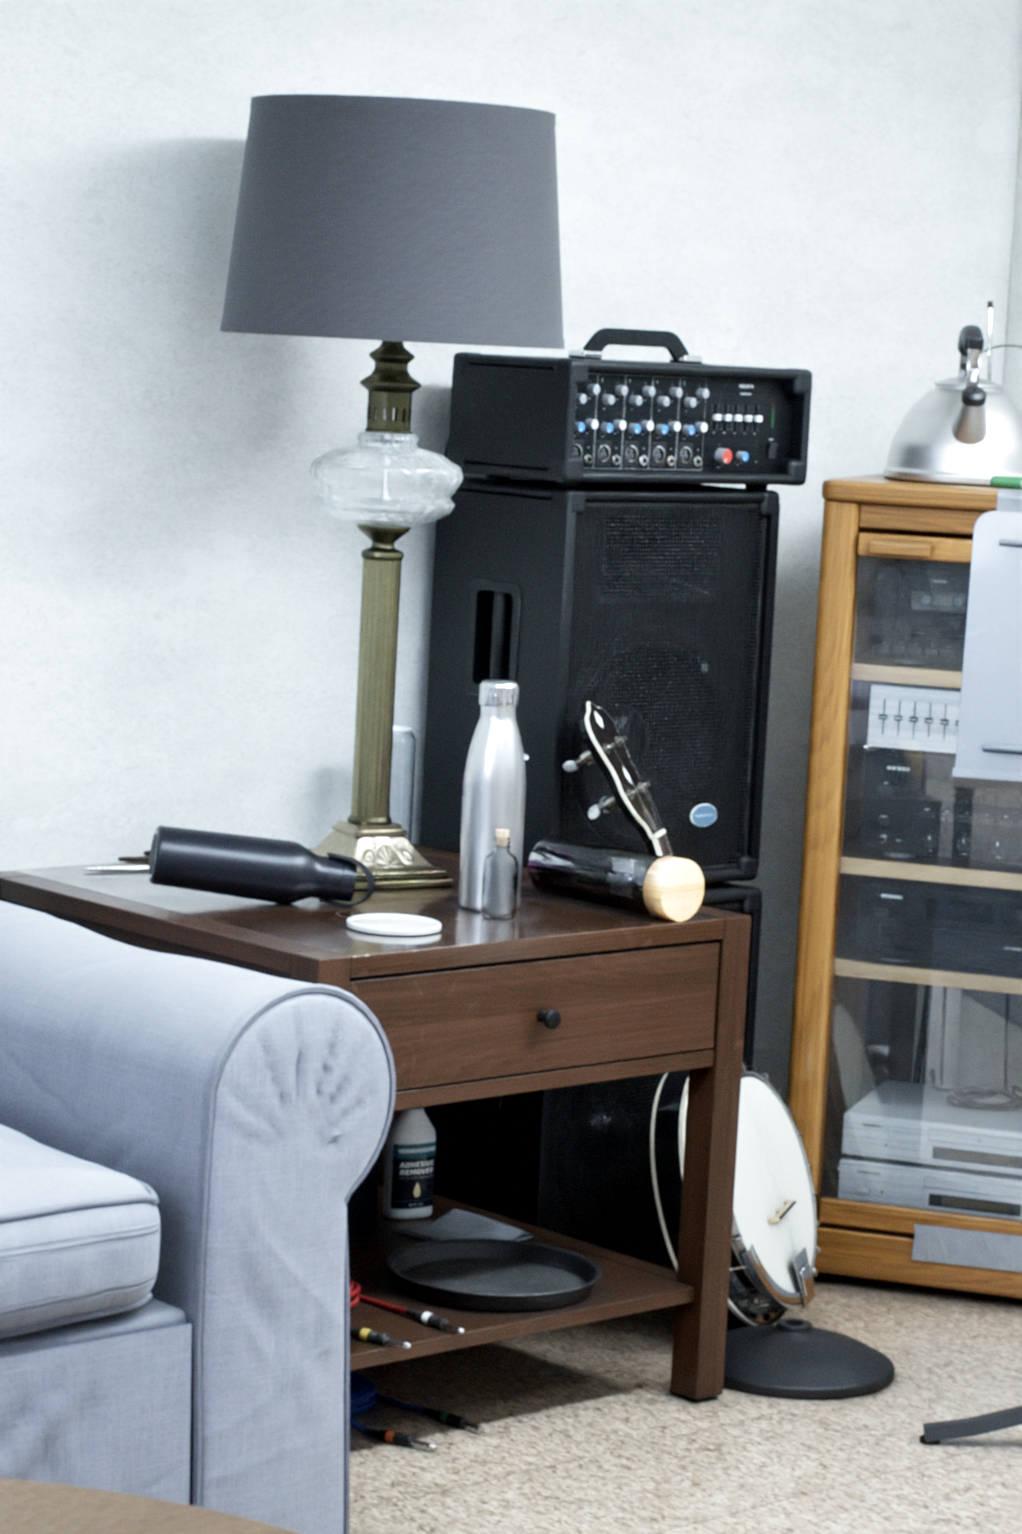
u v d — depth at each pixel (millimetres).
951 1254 4773
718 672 4722
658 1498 3910
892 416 5290
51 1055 3613
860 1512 3899
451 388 4603
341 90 4529
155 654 4441
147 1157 3491
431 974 3897
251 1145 3444
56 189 4261
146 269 4362
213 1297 3443
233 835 4106
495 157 4101
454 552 4660
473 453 4577
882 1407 4290
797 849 5265
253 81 4435
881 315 5247
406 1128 4482
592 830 4628
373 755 4305
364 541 4643
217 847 4083
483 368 4556
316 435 4569
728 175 5004
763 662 4764
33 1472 3329
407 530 4283
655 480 4564
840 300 5185
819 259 5146
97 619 4376
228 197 4431
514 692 4137
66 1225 3316
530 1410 4205
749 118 5018
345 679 4650
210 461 4462
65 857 4387
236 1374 3464
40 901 4154
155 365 4388
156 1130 3480
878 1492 3970
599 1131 4661
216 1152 3427
